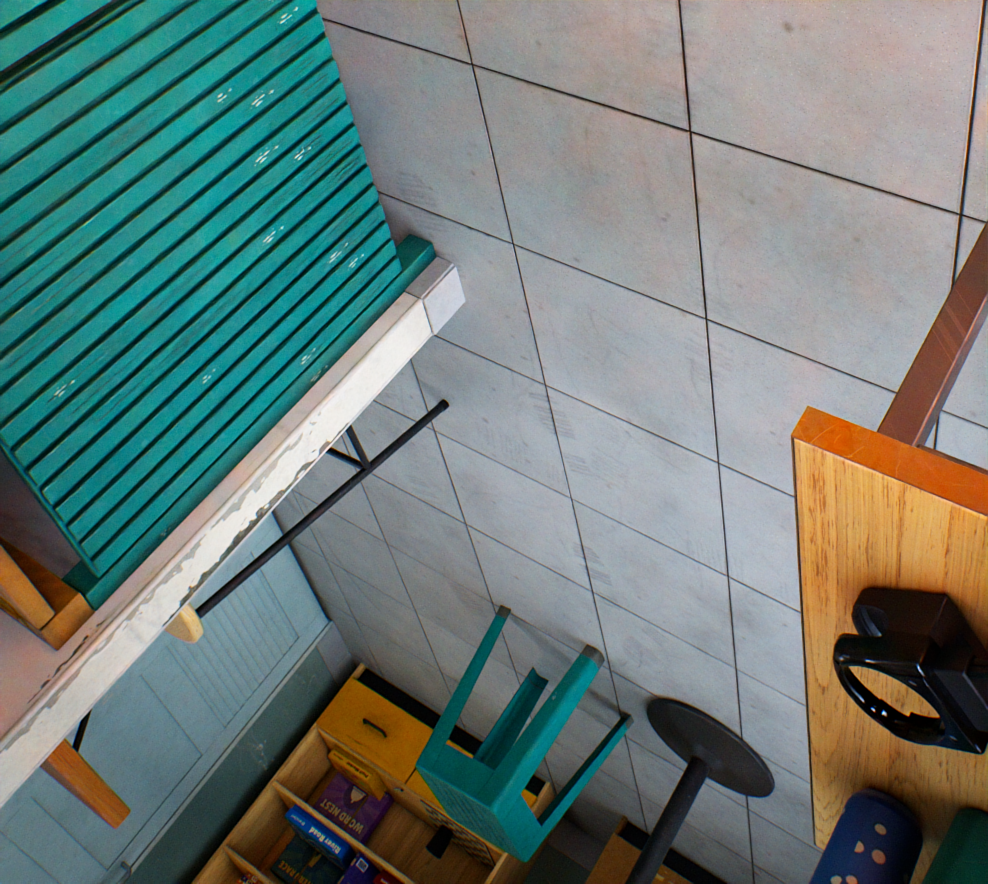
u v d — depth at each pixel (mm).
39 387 1558
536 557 2932
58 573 1825
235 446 1932
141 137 1602
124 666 1793
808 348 1828
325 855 4145
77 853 3533
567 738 3689
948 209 1498
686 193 1759
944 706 669
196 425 1844
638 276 1957
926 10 1334
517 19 1727
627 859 3745
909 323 1668
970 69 1351
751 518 2240
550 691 3501
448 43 1852
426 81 1946
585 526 2667
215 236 1756
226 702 3959
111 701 3482
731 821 3335
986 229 844
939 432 1780
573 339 2195
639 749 3386
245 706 4049
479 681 3827
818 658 835
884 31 1384
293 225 1896
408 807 4306
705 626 2643
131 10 1522
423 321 2231
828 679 847
